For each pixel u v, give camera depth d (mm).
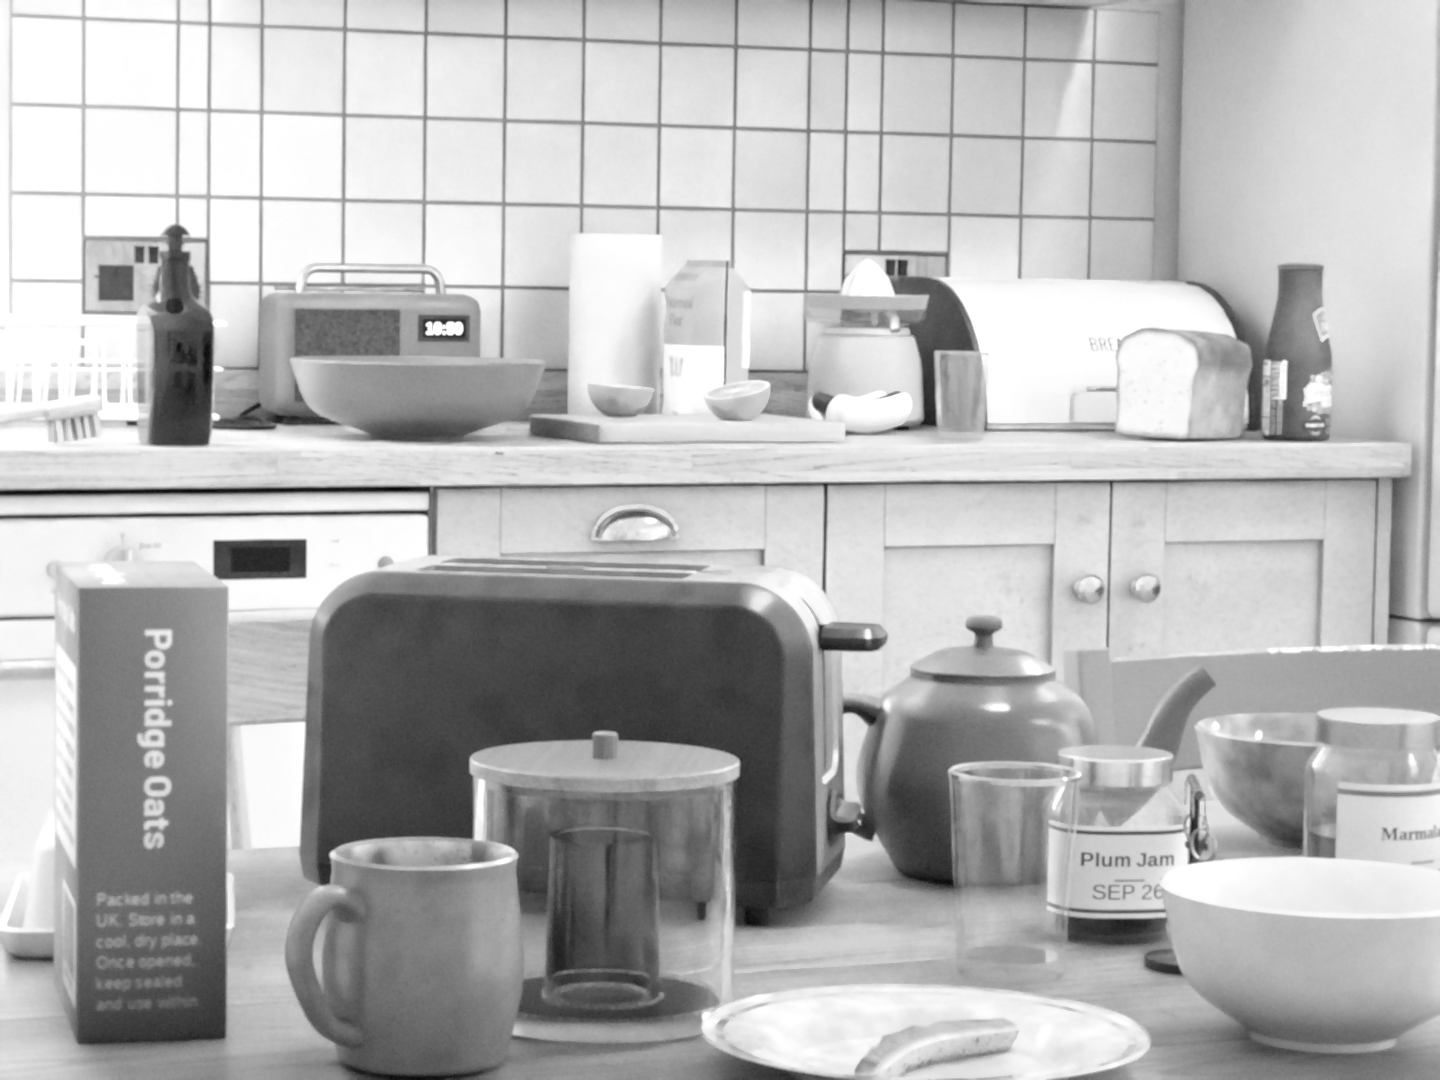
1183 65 4692
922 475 3932
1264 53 4506
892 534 3951
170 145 4200
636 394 3993
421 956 1480
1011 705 1971
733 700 1839
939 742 1967
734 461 3842
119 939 1549
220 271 4235
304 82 4258
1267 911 1539
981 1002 1580
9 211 4140
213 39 4210
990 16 4606
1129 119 4697
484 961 1490
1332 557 4176
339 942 1496
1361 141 4306
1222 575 4129
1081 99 4667
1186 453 4060
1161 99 4724
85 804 1541
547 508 3789
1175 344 4105
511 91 4360
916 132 4578
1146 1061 1551
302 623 2242
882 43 4554
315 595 3698
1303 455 4121
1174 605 4107
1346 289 4340
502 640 1860
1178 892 1579
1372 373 4291
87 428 3617
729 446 3841
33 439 3738
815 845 1855
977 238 4623
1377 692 2637
